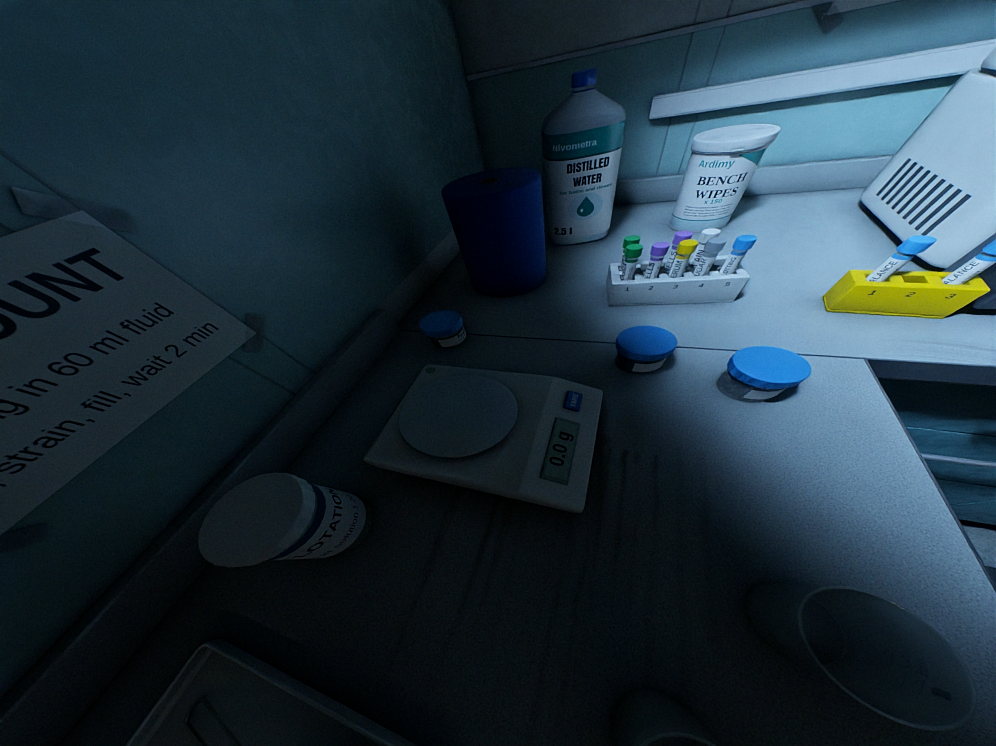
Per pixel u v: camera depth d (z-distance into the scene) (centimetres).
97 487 23.9
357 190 41.6
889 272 34.7
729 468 28.8
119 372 23.8
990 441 47.2
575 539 26.9
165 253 25.1
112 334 23.1
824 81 49.6
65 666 22.7
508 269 49.3
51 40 18.7
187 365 27.7
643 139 63.1
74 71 19.6
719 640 21.2
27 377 20.0
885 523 24.1
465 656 22.8
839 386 32.6
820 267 46.3
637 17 49.3
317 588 27.7
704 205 54.6
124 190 22.5
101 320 22.4
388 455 31.1
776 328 39.5
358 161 40.9
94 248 21.5
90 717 24.1
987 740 16.9
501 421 30.6
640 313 45.9
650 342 34.7
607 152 49.2
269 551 20.6
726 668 20.3
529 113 63.8
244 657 24.3
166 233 25.0
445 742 20.1
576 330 45.7
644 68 54.1
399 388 43.5
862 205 56.1
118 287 22.9
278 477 24.2
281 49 30.2
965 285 33.1
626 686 20.5
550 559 26.2
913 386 40.9
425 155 53.7
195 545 29.3
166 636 27.0
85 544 23.9
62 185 20.0
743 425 31.4
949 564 21.9
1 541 20.3
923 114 51.2
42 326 20.1
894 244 47.1
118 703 24.4
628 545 25.9
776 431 30.5
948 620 20.1
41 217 19.5
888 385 41.8
